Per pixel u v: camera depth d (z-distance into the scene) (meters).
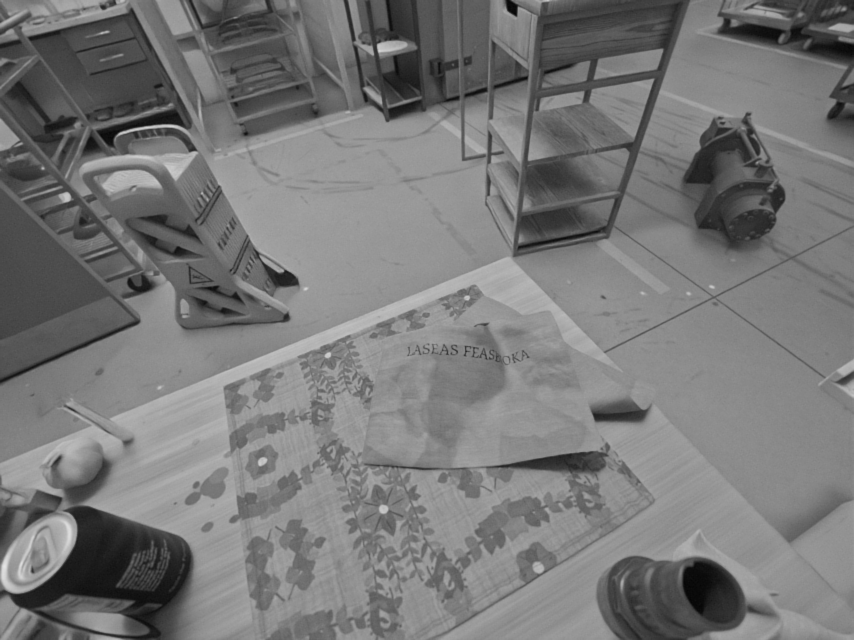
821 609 0.260
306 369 0.442
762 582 0.270
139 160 1.117
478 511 0.325
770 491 1.068
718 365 1.341
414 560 0.307
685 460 0.335
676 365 1.359
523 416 0.357
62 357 1.707
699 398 1.270
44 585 0.217
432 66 2.859
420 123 2.917
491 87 1.644
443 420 0.364
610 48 1.216
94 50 2.774
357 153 2.700
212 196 1.380
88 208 1.574
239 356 1.601
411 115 3.035
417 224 2.073
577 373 0.389
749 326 1.432
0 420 1.514
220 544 0.331
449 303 0.486
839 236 1.687
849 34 2.835
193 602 0.304
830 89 2.623
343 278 1.851
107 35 2.750
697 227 1.822
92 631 0.232
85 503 0.367
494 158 2.450
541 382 0.386
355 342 0.460
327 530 0.328
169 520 0.348
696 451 0.339
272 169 2.681
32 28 2.556
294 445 0.382
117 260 2.160
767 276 1.581
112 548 0.247
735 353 1.364
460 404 0.378
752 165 1.636
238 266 1.518
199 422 0.413
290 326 1.682
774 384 1.272
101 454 0.383
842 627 0.253
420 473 0.351
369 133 2.897
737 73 2.944
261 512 0.343
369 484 0.350
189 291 1.556
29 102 3.162
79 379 1.611
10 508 0.370
